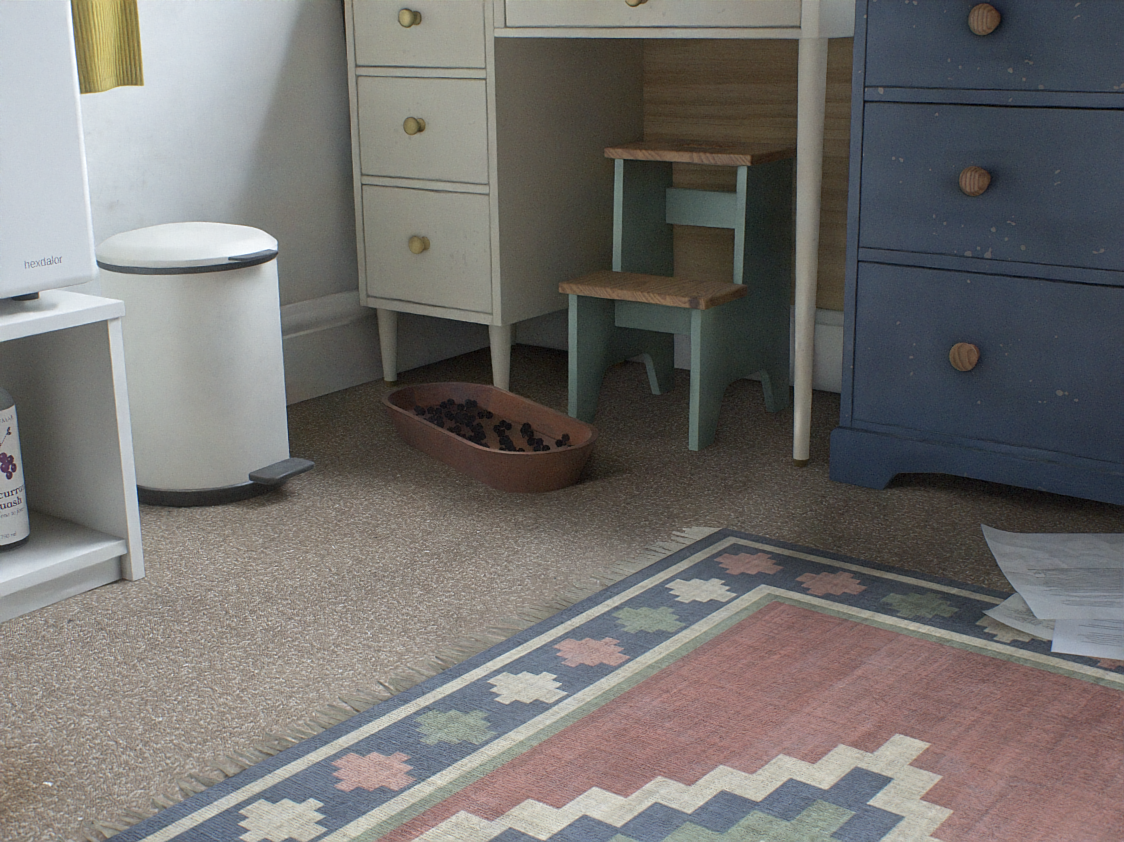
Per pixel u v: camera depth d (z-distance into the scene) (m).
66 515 1.896
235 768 1.389
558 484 2.148
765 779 1.344
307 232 2.631
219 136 2.445
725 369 2.365
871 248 2.073
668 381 2.676
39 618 1.735
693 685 1.530
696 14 2.158
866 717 1.457
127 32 2.160
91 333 1.778
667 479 2.196
